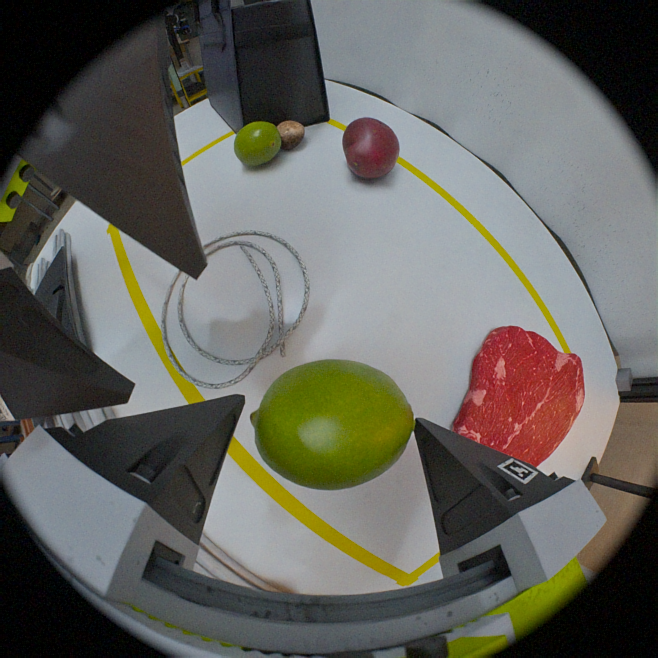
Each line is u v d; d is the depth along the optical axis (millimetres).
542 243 232
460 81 166
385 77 243
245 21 62
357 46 198
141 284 196
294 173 228
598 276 198
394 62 199
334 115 262
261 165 230
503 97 136
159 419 50
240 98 164
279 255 205
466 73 145
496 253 219
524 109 130
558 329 206
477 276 211
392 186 229
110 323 186
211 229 210
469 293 207
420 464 174
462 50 110
